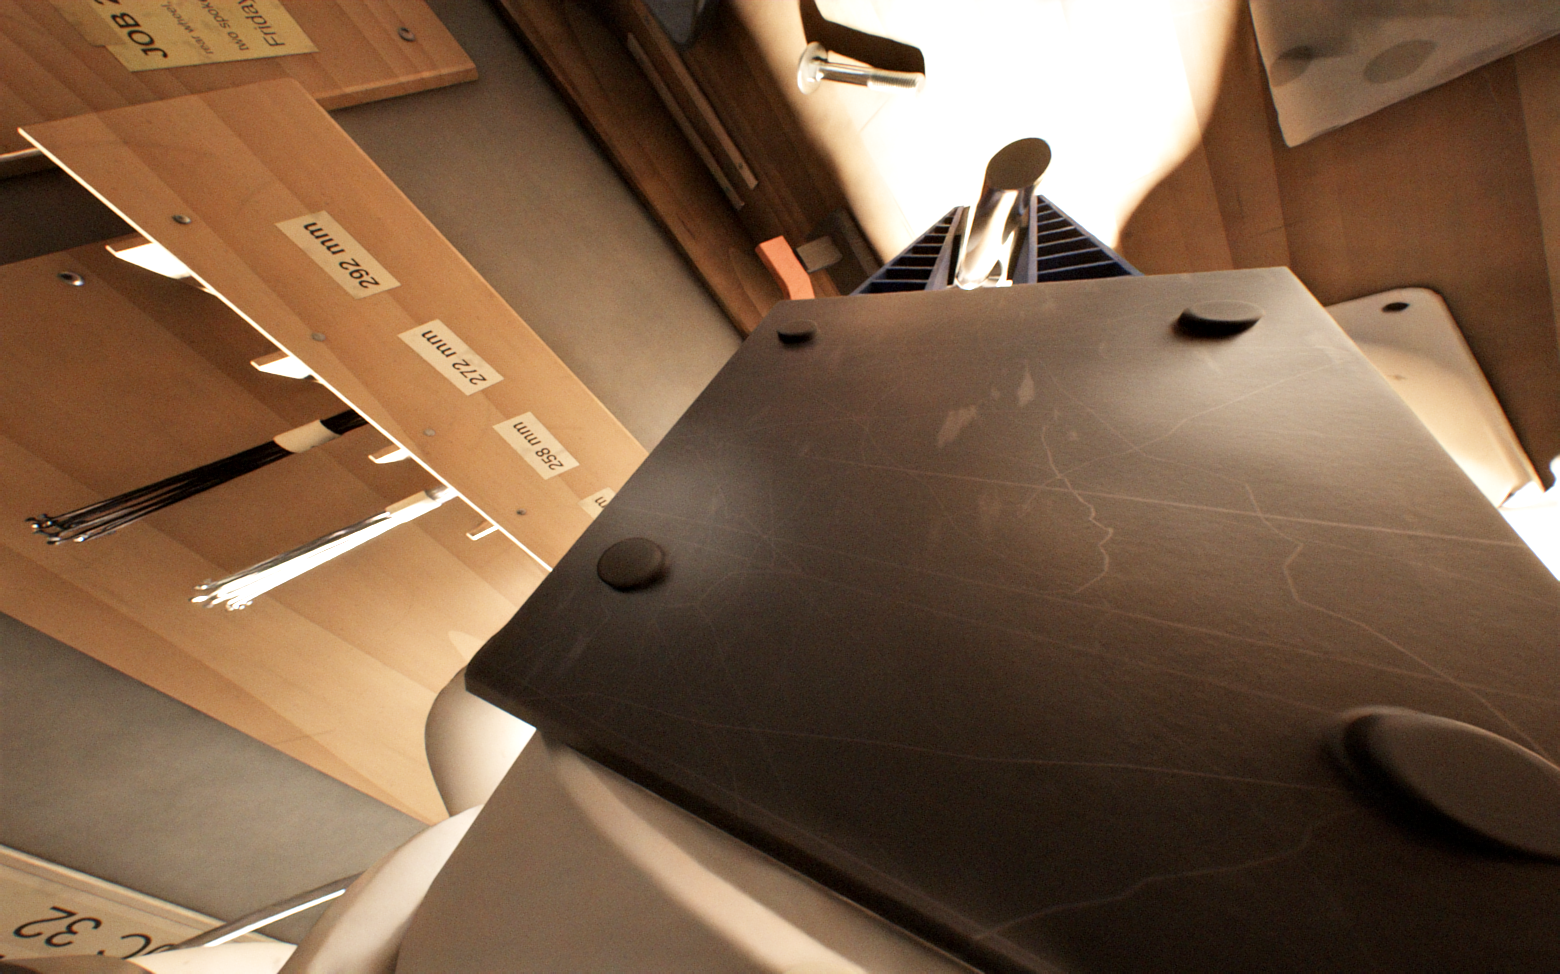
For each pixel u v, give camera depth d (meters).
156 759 0.300
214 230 0.211
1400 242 0.142
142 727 0.295
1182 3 0.139
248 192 0.213
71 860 0.290
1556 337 0.134
